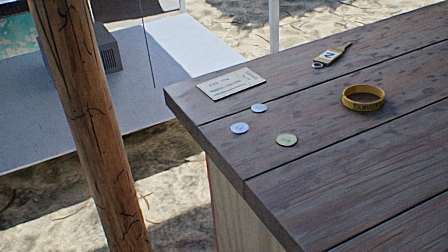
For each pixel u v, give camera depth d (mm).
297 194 563
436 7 995
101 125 1061
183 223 1773
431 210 527
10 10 1415
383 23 947
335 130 663
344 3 3456
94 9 3708
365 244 495
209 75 819
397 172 583
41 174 2068
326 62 816
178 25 2743
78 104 1012
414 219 518
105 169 1129
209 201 1862
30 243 1743
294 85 772
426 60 810
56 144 1848
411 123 664
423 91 730
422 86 742
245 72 814
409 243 492
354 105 695
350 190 562
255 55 2876
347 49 864
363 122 674
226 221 855
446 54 823
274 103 731
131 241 1272
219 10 3499
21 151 1826
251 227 742
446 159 596
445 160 595
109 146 1102
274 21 1928
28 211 1884
